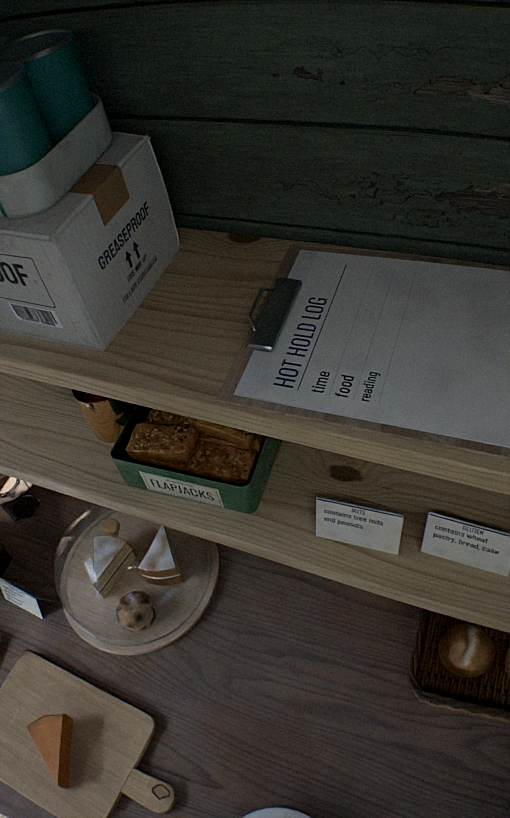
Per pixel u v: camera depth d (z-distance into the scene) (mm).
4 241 534
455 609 666
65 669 1088
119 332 626
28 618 1164
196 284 657
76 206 534
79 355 613
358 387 523
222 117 608
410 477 779
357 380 528
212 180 671
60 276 541
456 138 531
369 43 495
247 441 774
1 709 1037
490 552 670
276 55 536
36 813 927
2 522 1317
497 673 959
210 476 782
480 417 483
